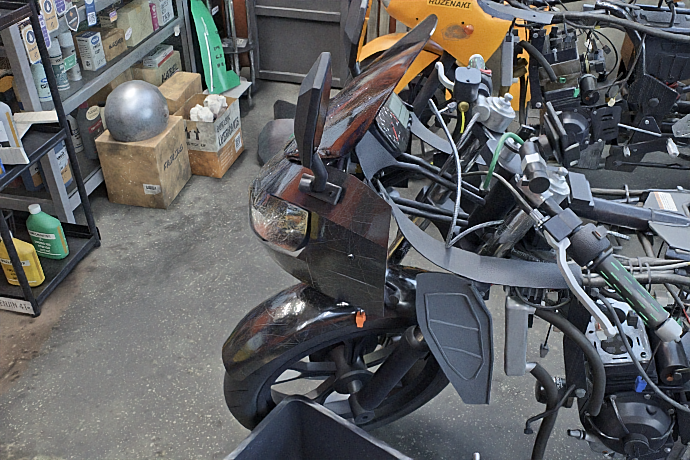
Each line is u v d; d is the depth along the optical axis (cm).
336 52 338.2
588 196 109.6
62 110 199.9
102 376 182.1
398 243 133.4
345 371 143.0
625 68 239.7
